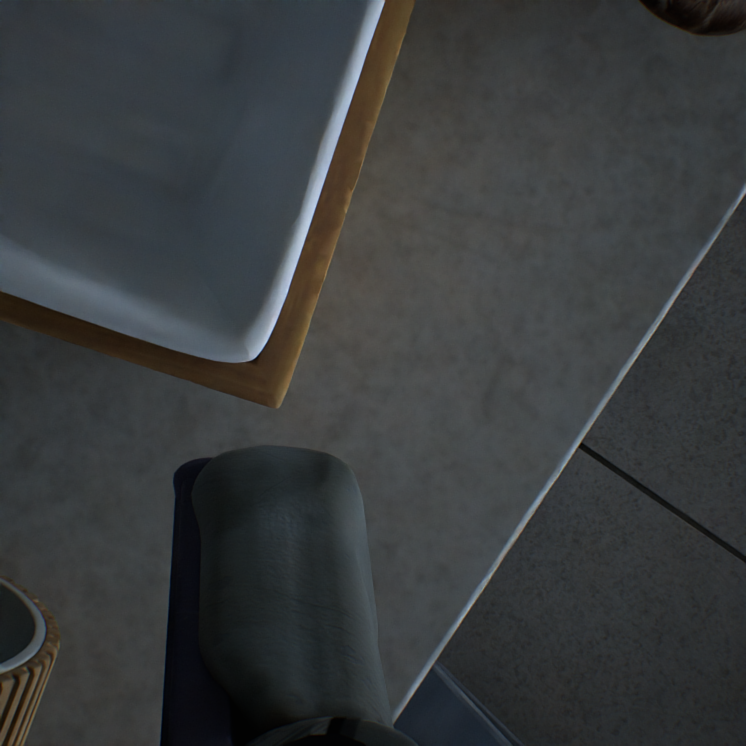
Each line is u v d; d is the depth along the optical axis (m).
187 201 0.310
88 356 0.331
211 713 0.092
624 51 0.344
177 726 0.092
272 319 0.287
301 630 0.098
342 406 0.336
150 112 0.310
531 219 0.341
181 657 0.098
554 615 1.269
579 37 0.343
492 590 1.263
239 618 0.099
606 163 0.343
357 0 0.287
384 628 0.337
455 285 0.339
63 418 0.330
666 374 1.280
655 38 0.344
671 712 1.279
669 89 0.345
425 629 0.338
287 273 0.287
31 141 0.306
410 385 0.338
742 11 0.317
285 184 0.288
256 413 0.334
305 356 0.336
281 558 0.106
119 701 0.331
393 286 0.338
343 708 0.092
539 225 0.341
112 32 0.307
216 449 0.333
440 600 0.338
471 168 0.340
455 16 0.340
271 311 0.286
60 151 0.307
